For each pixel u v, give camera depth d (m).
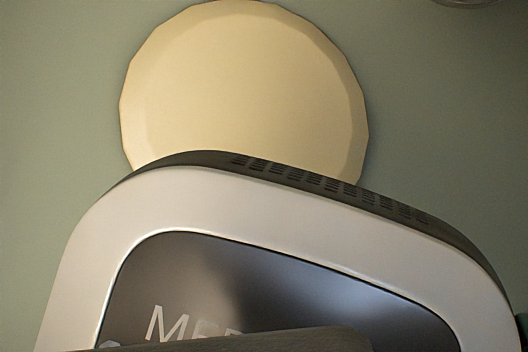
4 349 0.351
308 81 0.379
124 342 0.204
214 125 0.370
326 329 0.132
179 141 0.367
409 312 0.202
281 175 0.216
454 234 0.219
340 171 0.377
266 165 0.223
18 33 0.369
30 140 0.364
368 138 0.386
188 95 0.370
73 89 0.370
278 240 0.202
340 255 0.202
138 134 0.367
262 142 0.372
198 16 0.377
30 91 0.367
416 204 0.386
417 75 0.394
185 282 0.203
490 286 0.205
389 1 0.397
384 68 0.392
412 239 0.205
